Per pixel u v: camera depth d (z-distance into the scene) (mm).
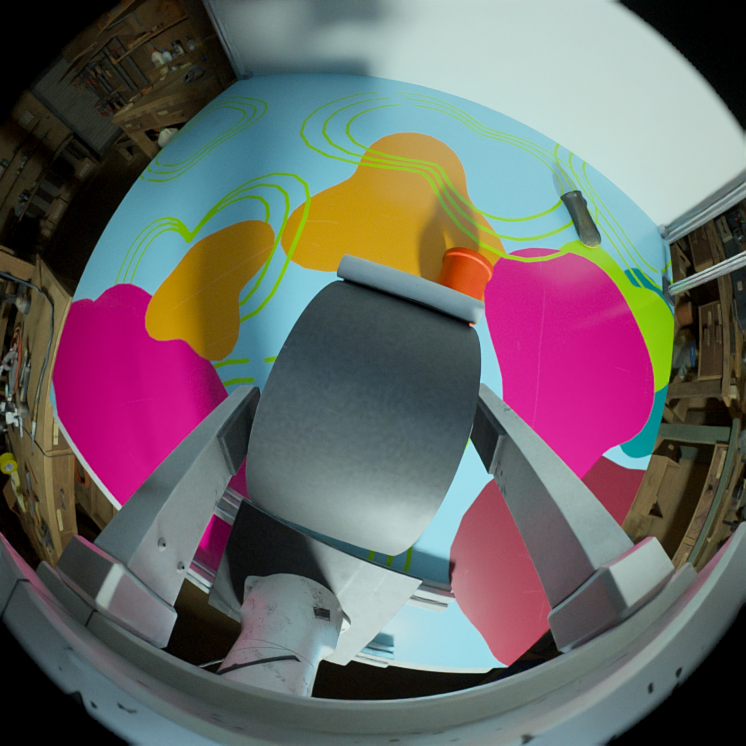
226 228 430
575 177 417
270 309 412
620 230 402
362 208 421
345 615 320
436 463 73
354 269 105
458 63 335
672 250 1059
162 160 472
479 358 88
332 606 305
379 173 427
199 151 462
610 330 386
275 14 220
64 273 1494
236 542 338
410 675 1082
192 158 461
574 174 418
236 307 415
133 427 407
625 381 377
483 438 78
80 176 1440
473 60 307
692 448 849
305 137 445
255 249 423
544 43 156
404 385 78
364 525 79
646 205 378
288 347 80
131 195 466
